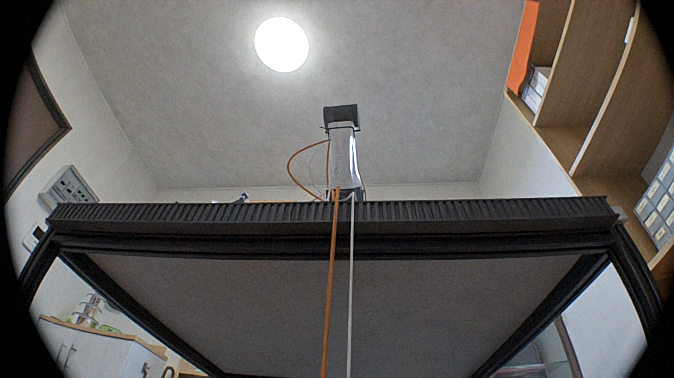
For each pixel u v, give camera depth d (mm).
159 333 804
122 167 2328
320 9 1701
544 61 1247
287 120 2225
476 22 1707
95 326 1600
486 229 444
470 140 2288
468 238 464
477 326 740
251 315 733
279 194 2632
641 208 734
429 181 2594
